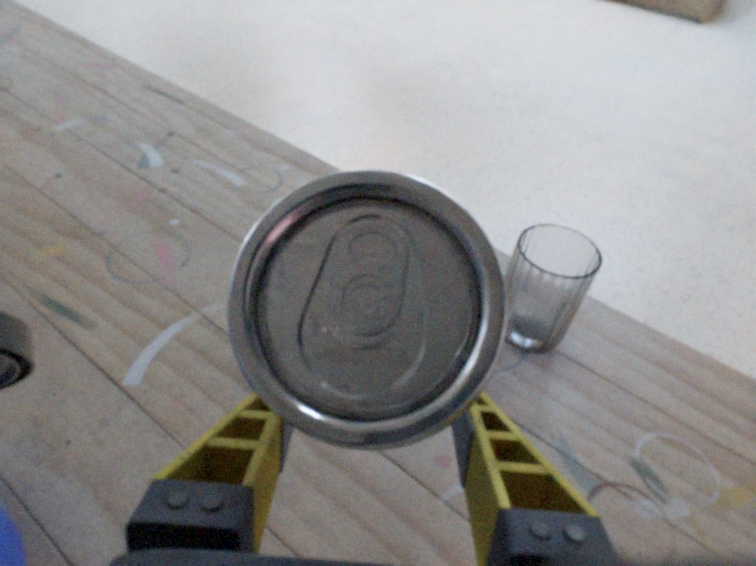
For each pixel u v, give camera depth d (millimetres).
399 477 373
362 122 2324
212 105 749
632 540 354
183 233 546
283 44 2892
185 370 425
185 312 469
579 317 498
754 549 356
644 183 2115
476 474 140
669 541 355
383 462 380
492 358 107
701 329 1556
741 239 1887
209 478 134
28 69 785
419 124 2346
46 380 411
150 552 98
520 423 411
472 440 148
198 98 760
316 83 2573
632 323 498
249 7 3271
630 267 1736
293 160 661
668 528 361
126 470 364
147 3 3187
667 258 1783
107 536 333
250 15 3174
